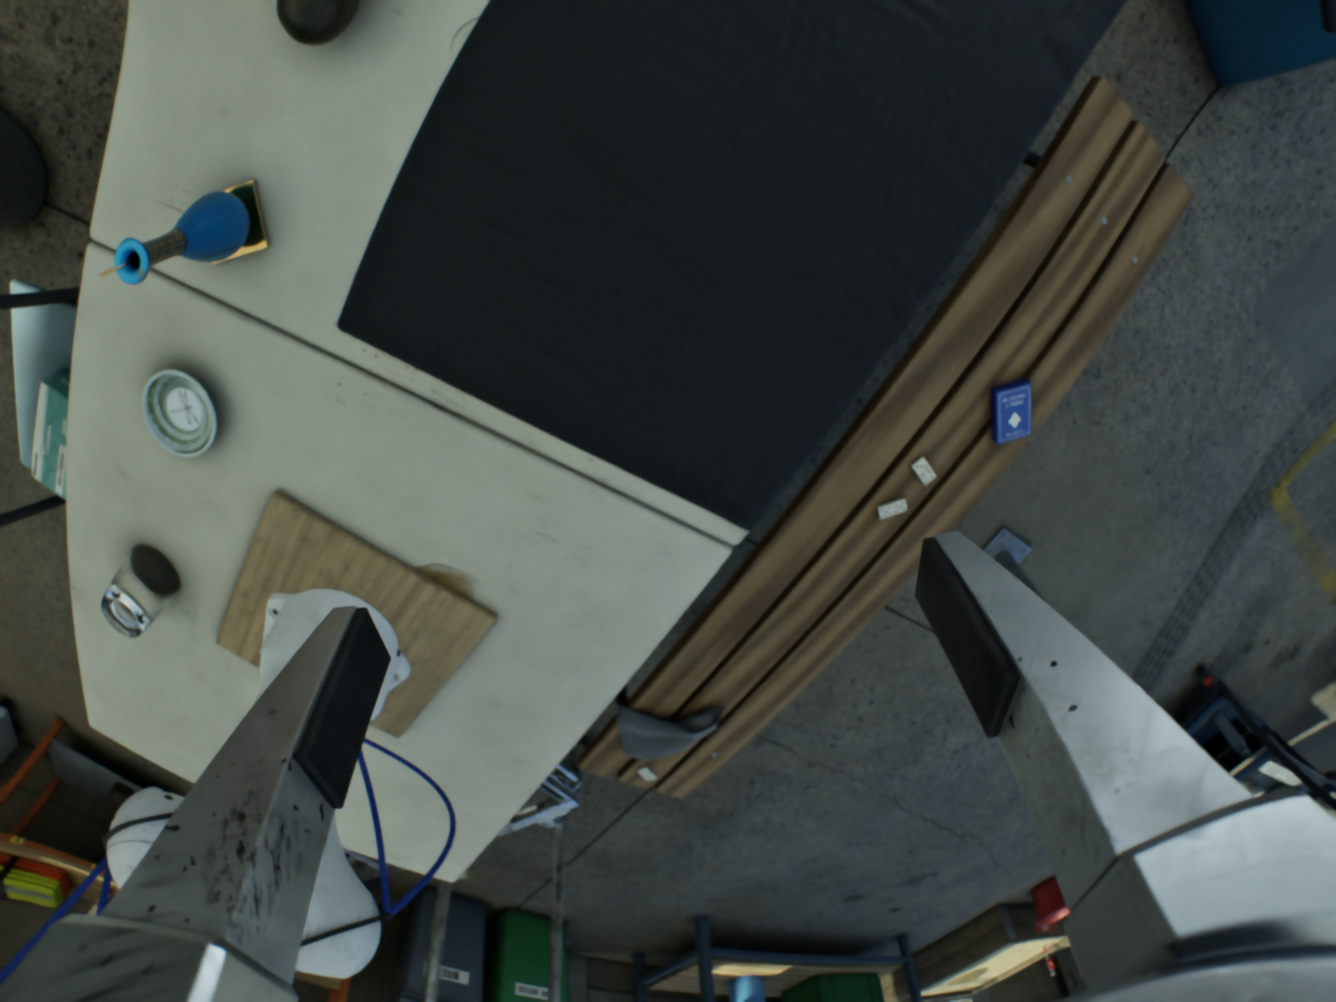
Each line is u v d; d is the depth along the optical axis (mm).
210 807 68
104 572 670
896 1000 3405
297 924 66
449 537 658
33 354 766
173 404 551
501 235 501
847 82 439
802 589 1098
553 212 494
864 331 556
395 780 889
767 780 2154
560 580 693
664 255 516
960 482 994
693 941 2992
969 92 437
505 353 556
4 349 1182
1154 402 1412
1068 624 78
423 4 393
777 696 1244
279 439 589
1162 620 1881
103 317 500
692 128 461
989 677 79
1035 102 434
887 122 457
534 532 659
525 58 425
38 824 1943
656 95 446
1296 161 1046
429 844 994
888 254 518
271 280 505
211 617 711
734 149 471
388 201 479
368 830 974
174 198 451
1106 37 930
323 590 672
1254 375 1360
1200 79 961
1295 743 2705
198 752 869
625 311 541
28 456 863
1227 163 1052
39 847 1623
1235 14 845
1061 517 1601
